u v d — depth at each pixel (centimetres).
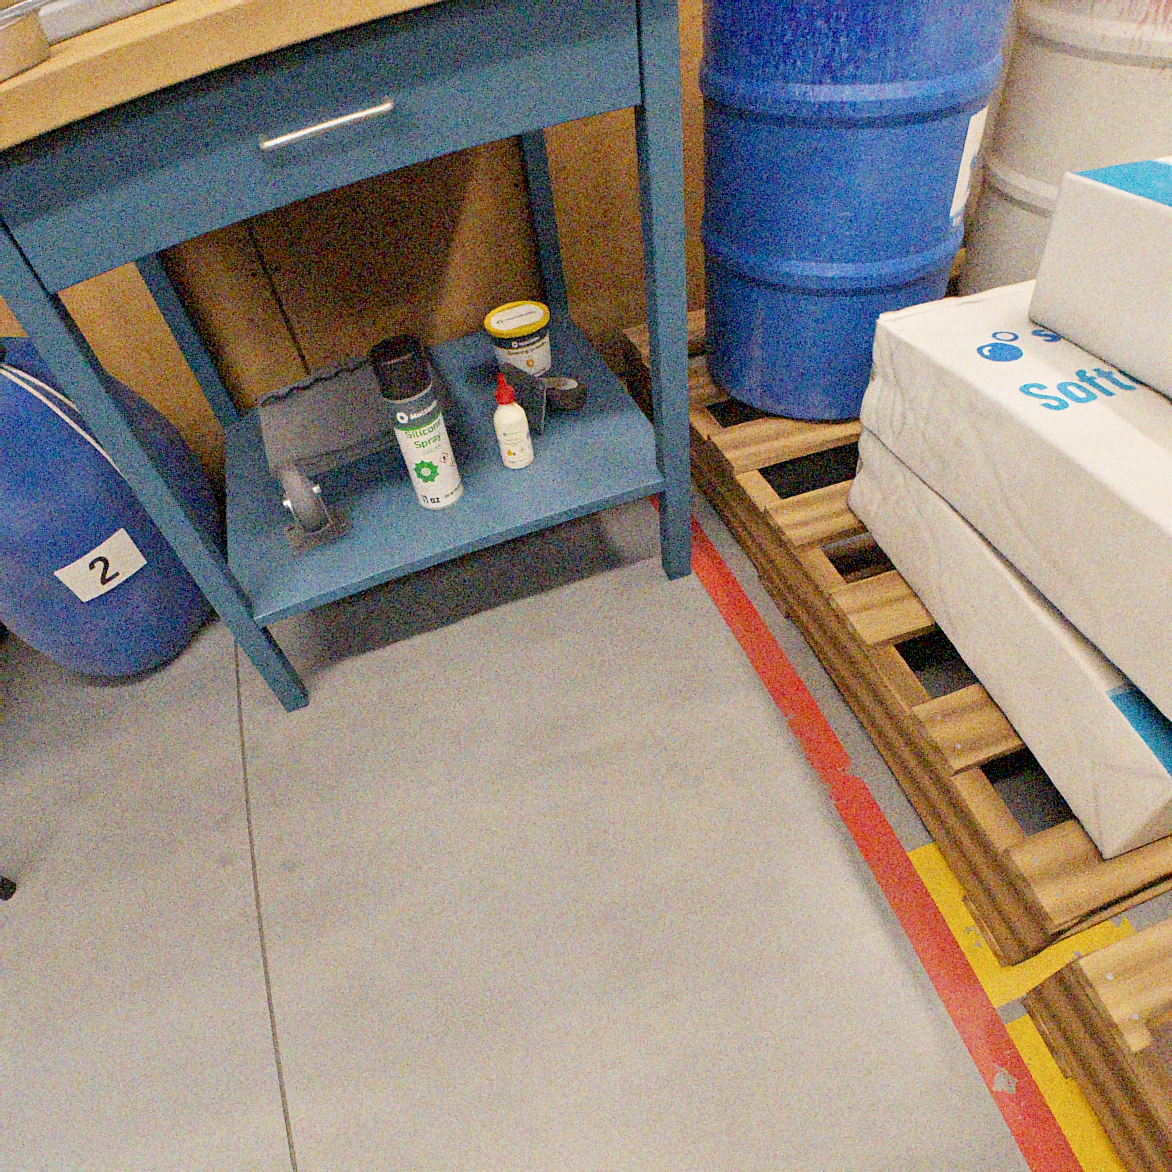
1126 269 57.5
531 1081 80.3
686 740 99.5
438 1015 85.5
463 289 122.3
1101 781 64.6
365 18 49.0
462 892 93.1
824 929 84.0
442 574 122.5
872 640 86.0
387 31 51.7
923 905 83.4
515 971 87.0
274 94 52.9
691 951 85.1
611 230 120.7
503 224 115.2
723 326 104.1
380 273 116.0
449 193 108.9
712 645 106.9
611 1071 79.6
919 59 67.4
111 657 112.5
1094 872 68.0
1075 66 81.6
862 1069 75.6
